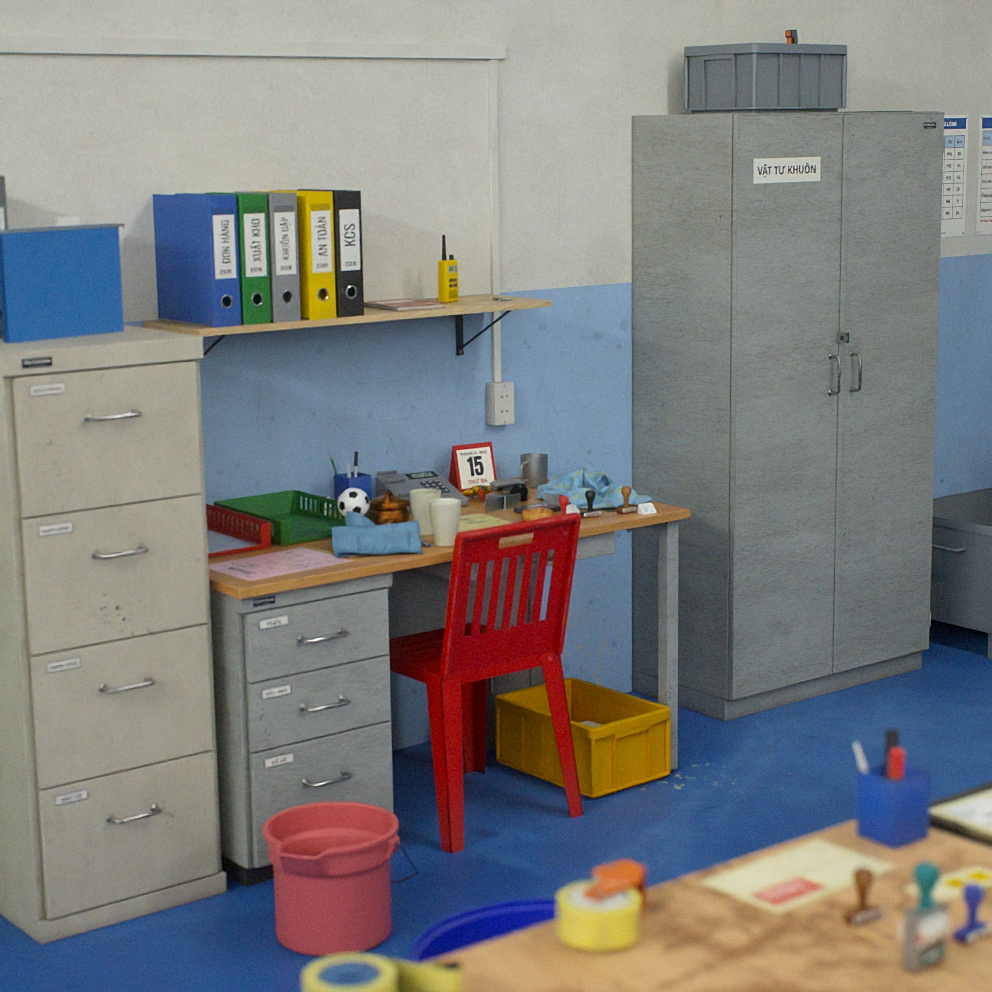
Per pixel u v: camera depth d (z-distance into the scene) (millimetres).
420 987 2275
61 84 4692
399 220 5352
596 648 6032
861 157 5797
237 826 4563
